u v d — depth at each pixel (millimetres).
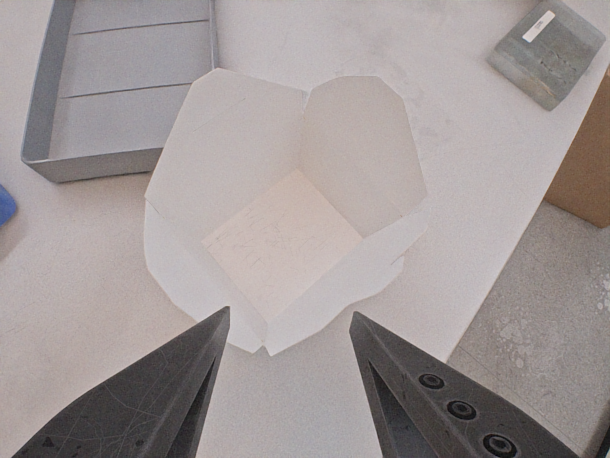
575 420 1092
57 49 304
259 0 373
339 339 264
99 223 276
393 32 374
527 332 1182
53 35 297
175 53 328
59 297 255
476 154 330
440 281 285
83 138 291
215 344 96
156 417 57
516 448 55
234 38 351
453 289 284
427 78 356
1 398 227
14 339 241
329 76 344
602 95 856
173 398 63
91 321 252
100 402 58
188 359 78
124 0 348
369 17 379
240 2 370
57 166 254
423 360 85
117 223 278
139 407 59
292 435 239
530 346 1167
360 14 379
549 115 357
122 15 341
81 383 237
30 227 270
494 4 411
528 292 1231
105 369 242
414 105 342
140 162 271
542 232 1318
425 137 330
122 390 63
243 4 369
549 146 343
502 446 55
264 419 241
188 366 75
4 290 252
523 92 364
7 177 282
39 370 237
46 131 280
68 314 252
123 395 62
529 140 342
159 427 55
